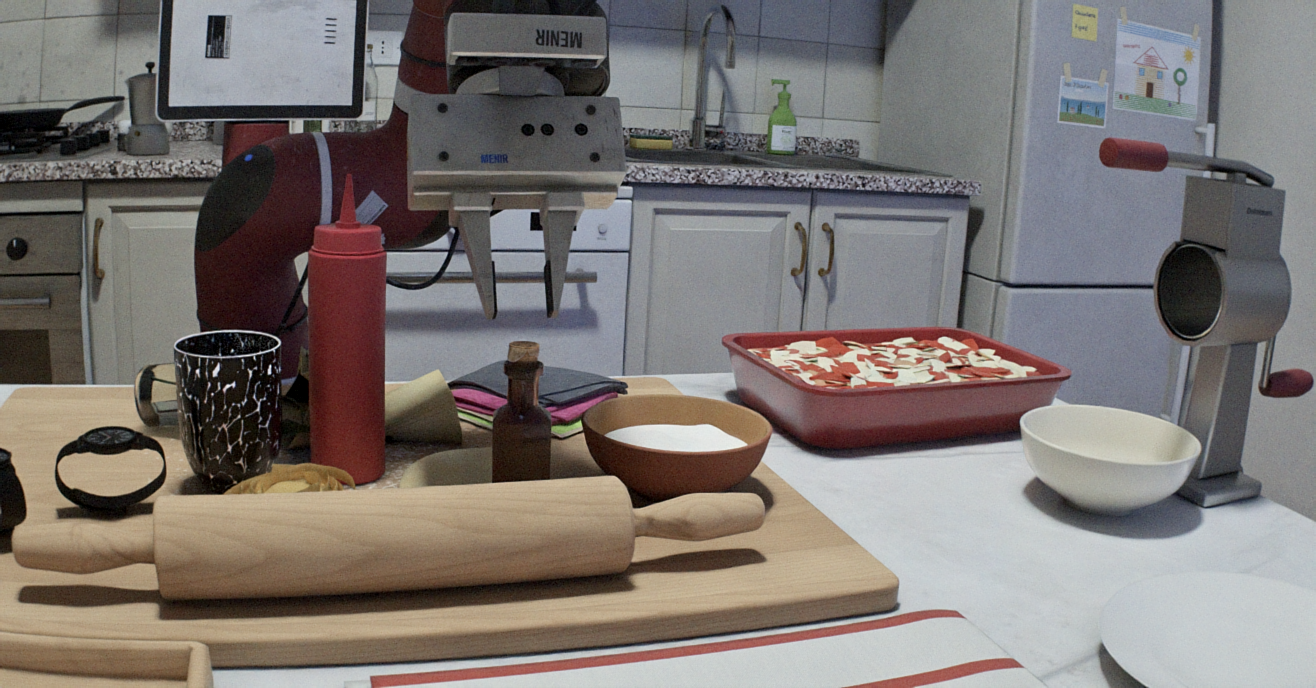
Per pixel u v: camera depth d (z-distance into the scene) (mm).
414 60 1124
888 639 559
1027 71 2191
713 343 2209
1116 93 2265
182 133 2300
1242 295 742
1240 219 744
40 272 1720
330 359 683
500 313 2014
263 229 1122
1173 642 548
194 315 1874
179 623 495
